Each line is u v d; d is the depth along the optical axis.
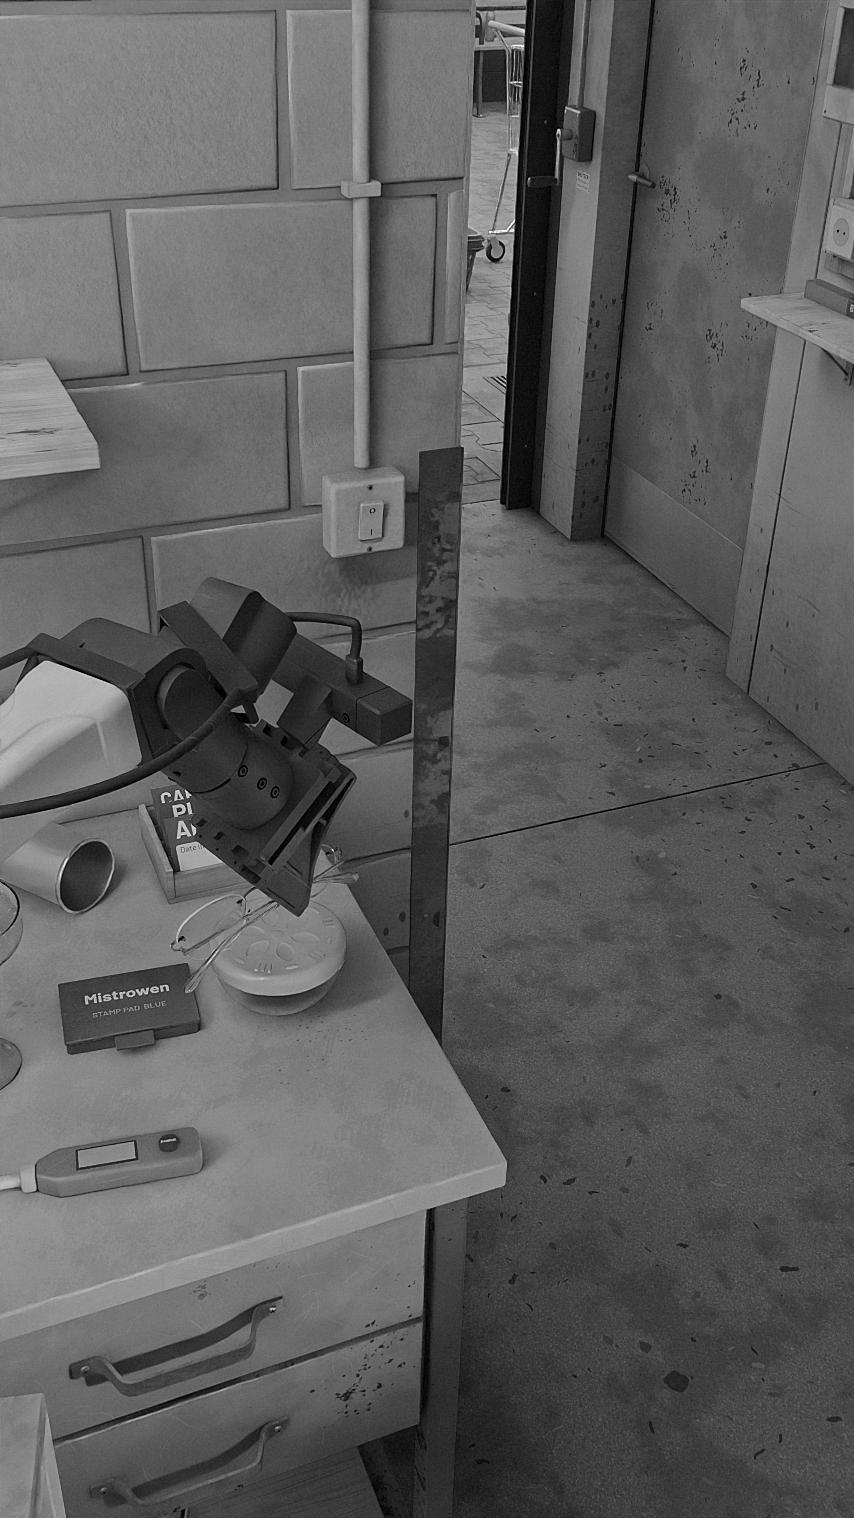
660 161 3.734
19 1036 1.267
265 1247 1.103
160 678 0.827
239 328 1.358
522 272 4.163
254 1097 1.213
